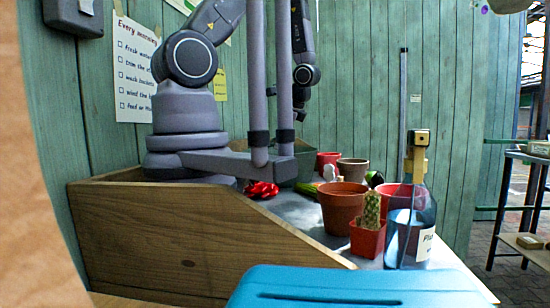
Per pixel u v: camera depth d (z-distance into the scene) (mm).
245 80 1197
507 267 1657
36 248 51
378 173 800
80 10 295
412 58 1538
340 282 102
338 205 474
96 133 378
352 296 93
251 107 240
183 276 324
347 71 1603
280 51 262
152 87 517
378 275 106
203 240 308
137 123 478
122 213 315
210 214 299
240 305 89
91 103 365
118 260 333
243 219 295
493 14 2087
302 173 894
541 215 2552
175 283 328
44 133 292
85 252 339
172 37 345
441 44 1497
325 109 1670
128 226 318
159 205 305
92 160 371
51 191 302
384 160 1693
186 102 368
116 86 414
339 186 573
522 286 1433
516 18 2065
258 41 227
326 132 1700
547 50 1731
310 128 1706
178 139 361
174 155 364
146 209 309
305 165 891
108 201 314
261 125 244
